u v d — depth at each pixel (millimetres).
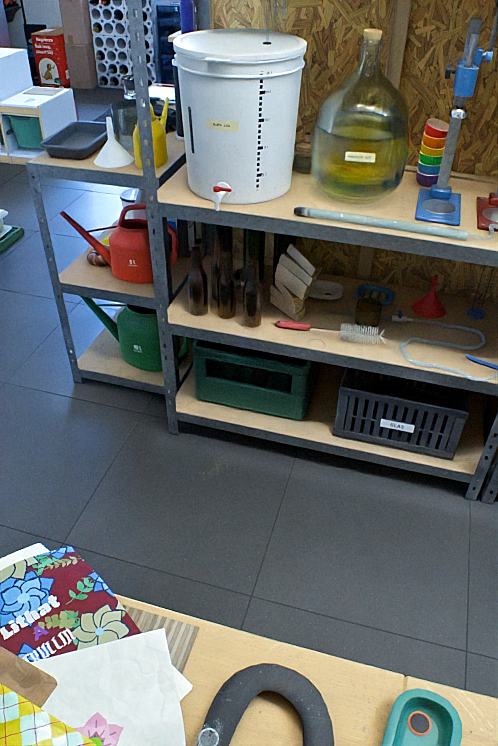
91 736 600
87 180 1808
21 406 2287
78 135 2008
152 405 2305
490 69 1614
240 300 1970
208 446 2146
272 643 687
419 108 1731
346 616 1656
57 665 656
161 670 655
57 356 2527
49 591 726
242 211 1570
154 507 1935
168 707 624
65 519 1891
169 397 2072
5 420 2227
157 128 1747
